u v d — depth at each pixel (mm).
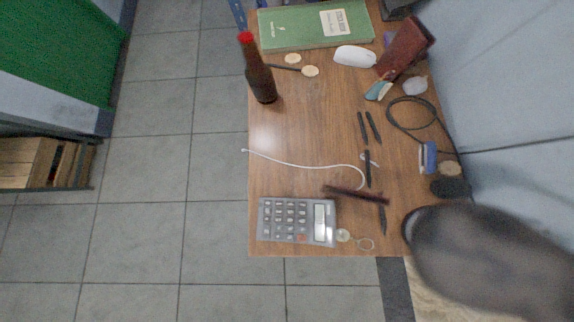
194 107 1402
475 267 136
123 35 1589
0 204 1320
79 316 1100
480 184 426
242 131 1323
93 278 1148
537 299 117
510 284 124
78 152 1256
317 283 1052
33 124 1060
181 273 1118
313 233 419
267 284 1070
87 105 1247
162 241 1173
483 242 141
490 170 402
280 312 1030
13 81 920
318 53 565
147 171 1300
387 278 1033
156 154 1328
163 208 1226
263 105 534
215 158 1287
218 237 1154
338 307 1016
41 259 1201
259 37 597
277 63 567
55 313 1114
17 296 1155
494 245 137
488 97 396
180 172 1280
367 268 1053
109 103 1469
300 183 471
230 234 1154
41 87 1022
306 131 505
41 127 1115
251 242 444
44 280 1167
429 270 155
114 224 1223
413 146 473
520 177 349
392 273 1038
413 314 984
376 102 511
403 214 435
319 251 428
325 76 543
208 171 1267
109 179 1306
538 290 117
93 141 1313
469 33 427
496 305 132
